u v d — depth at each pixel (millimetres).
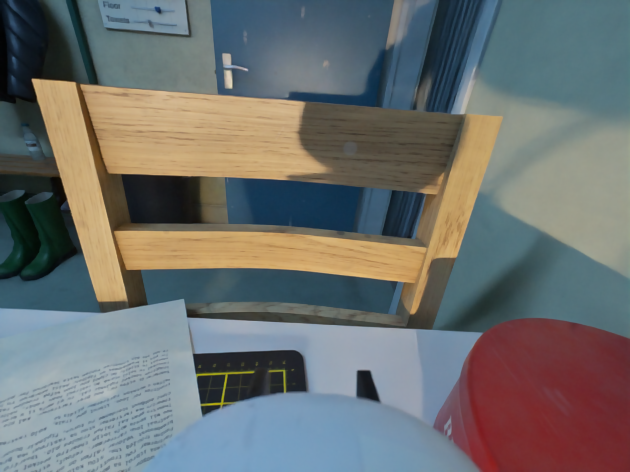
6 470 162
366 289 1461
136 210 1471
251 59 1282
